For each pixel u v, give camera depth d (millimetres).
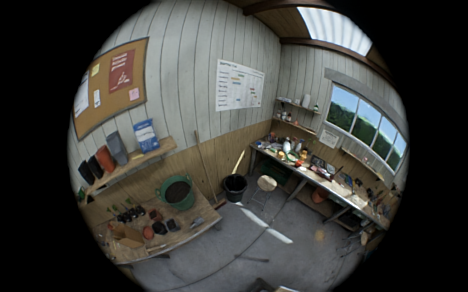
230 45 659
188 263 620
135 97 378
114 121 307
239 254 887
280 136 2048
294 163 1386
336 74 732
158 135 664
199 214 773
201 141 1039
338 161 1230
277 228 1241
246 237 1137
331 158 1337
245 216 1456
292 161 1410
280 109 1715
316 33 414
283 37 900
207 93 826
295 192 1463
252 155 1927
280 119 1747
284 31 703
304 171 1241
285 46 1058
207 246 950
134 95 364
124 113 361
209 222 721
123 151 365
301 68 1132
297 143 1731
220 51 647
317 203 1347
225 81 883
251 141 1803
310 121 1460
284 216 1421
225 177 1717
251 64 973
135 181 584
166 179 876
